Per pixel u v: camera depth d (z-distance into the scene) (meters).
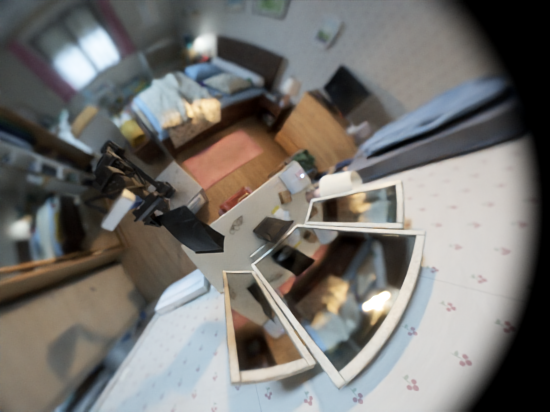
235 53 0.845
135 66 1.132
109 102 1.360
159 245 1.344
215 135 1.500
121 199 0.134
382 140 0.219
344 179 0.328
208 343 0.280
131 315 0.877
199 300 0.648
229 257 0.608
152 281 1.288
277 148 1.479
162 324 0.531
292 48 0.429
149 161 1.324
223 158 1.453
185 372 0.171
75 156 1.060
